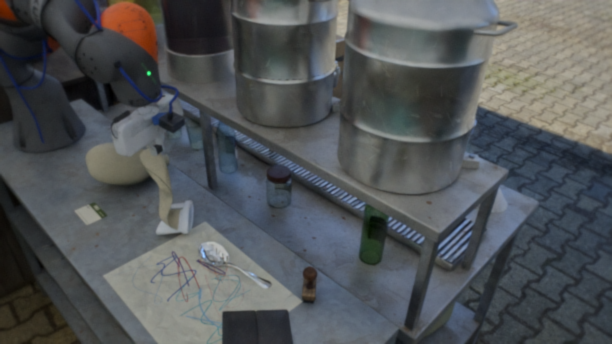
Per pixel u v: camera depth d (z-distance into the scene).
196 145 1.744
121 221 1.251
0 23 1.192
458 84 0.837
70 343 1.912
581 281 2.253
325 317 1.002
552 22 6.095
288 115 1.179
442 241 1.324
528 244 2.473
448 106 0.859
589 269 2.320
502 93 4.115
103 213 1.276
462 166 1.063
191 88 1.401
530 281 2.252
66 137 1.562
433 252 0.925
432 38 0.778
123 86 0.959
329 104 1.249
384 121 0.890
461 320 1.829
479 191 0.989
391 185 0.963
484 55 0.838
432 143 0.898
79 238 1.192
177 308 1.013
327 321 0.993
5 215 1.949
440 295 1.161
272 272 1.109
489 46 0.840
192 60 1.391
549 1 7.089
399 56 0.810
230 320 0.963
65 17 0.916
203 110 1.328
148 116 1.028
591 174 3.051
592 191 2.890
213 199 1.340
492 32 0.767
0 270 2.034
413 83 0.829
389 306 1.130
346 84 0.944
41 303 2.077
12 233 2.005
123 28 0.896
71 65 2.023
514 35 5.554
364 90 0.889
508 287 2.214
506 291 2.197
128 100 0.982
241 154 1.697
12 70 1.399
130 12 0.908
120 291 1.049
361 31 0.842
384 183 0.966
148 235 1.207
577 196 2.844
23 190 1.357
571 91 4.192
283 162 1.606
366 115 0.911
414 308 1.030
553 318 2.064
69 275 1.561
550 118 3.724
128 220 1.255
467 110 0.893
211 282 1.078
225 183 1.544
